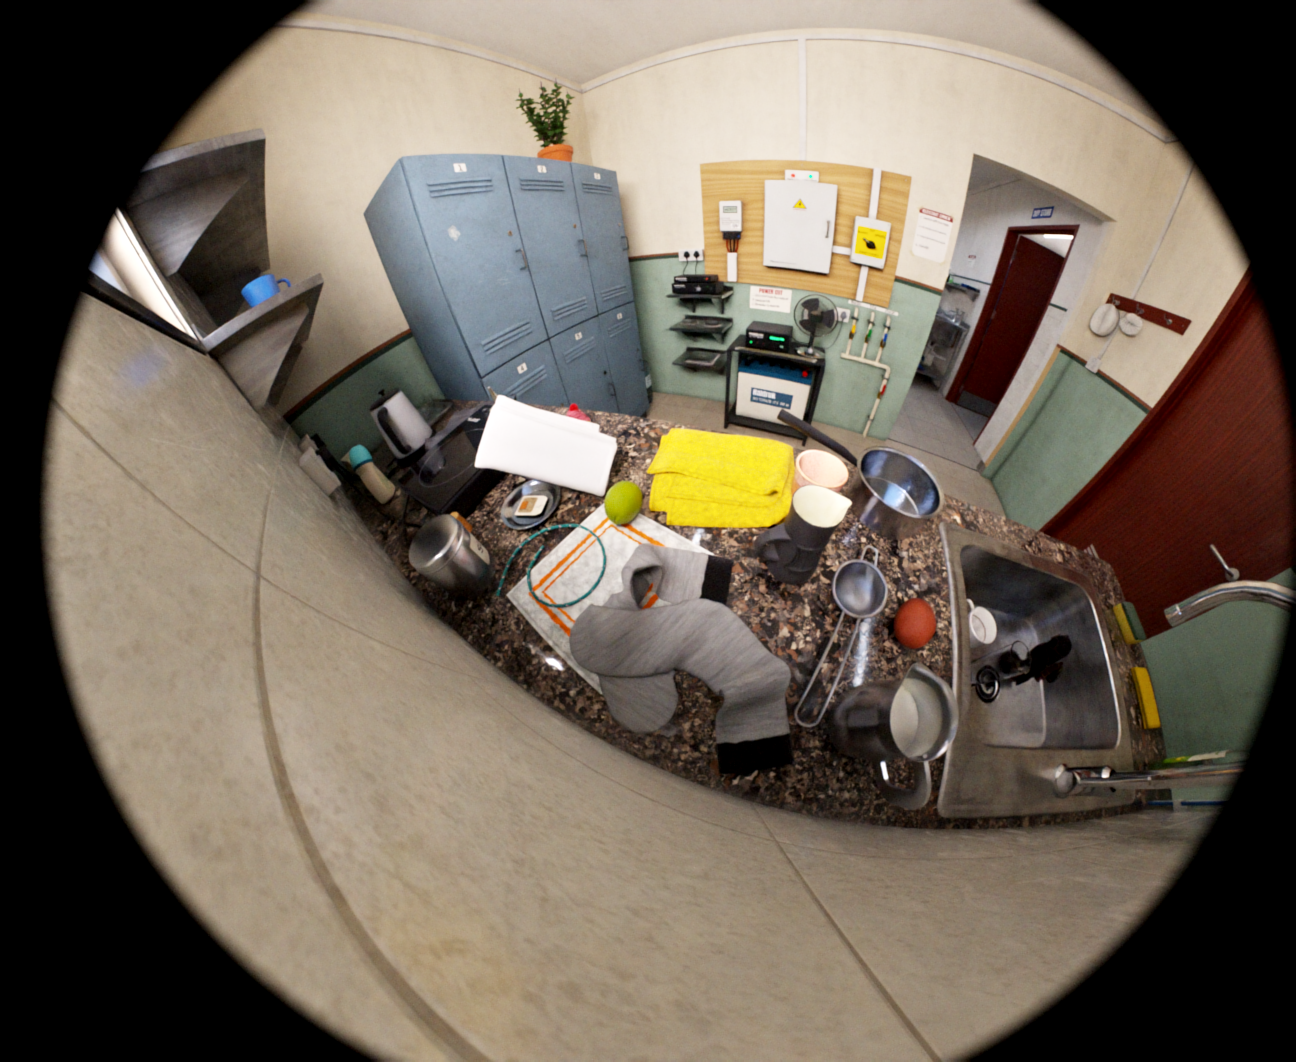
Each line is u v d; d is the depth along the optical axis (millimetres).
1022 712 249
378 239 458
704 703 285
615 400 1749
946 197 567
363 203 342
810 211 946
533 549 445
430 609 349
